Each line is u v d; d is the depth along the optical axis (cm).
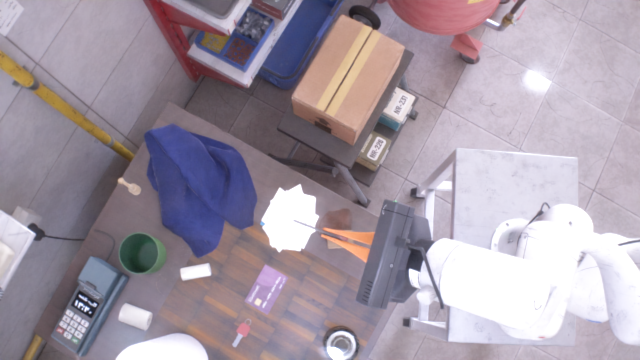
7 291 142.2
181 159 120.4
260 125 198.8
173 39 157.4
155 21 147.7
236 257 119.6
